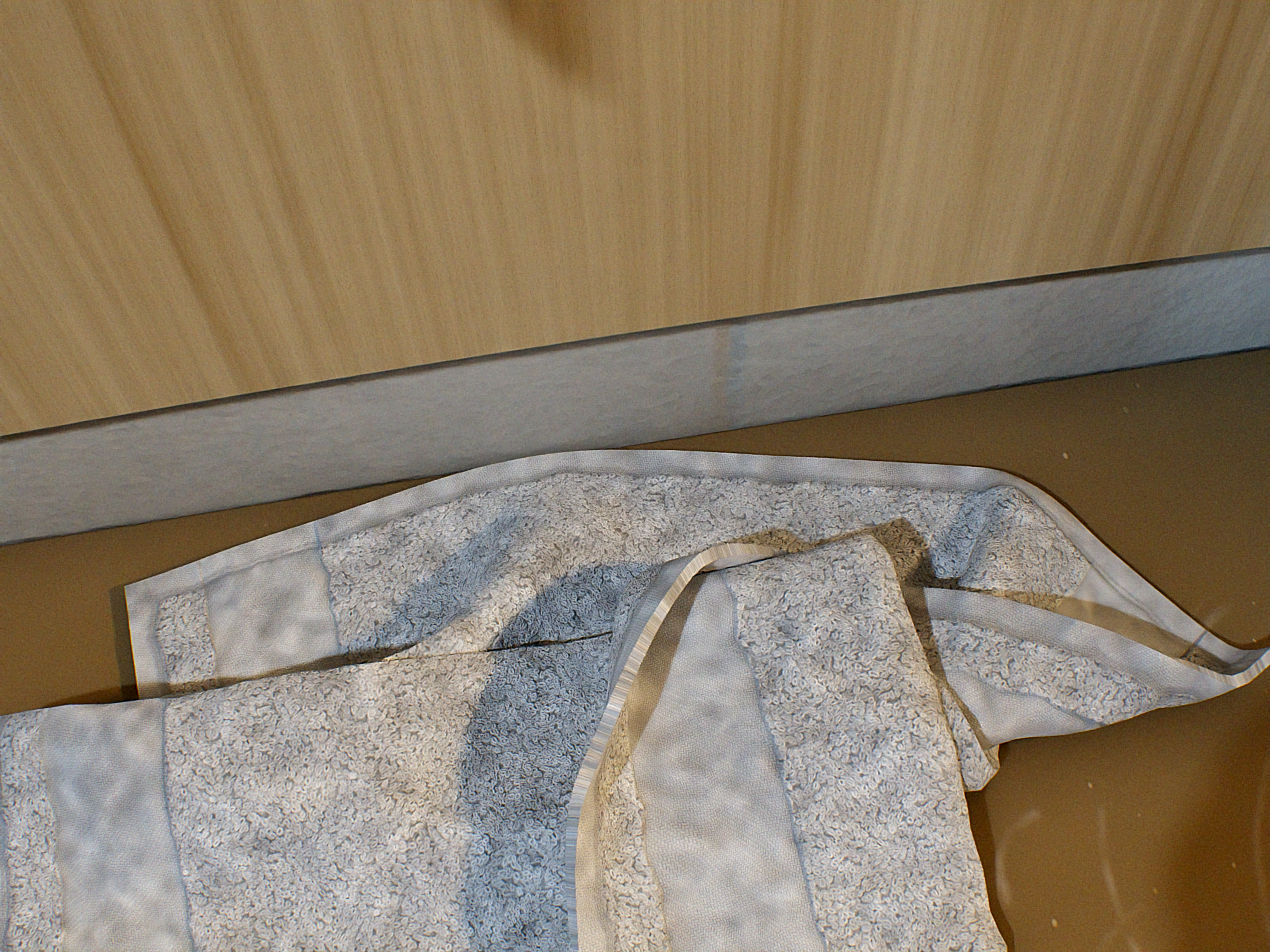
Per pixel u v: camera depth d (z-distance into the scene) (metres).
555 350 0.418
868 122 0.335
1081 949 0.359
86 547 0.447
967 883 0.358
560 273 0.363
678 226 0.356
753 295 0.385
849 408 0.473
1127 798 0.385
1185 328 0.467
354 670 0.379
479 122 0.313
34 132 0.288
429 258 0.349
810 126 0.333
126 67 0.279
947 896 0.357
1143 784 0.387
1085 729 0.385
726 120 0.327
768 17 0.302
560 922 0.362
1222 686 0.381
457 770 0.378
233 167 0.310
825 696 0.370
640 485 0.450
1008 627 0.388
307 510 0.453
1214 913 0.363
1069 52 0.325
